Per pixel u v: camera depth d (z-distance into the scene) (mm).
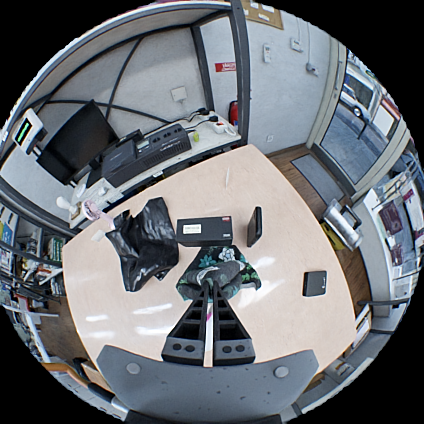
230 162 556
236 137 573
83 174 711
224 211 472
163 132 544
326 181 1250
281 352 245
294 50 272
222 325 64
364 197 753
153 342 318
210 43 301
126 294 400
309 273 317
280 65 454
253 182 501
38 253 545
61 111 271
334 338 196
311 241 380
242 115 463
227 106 770
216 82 577
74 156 461
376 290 462
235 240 428
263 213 448
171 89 542
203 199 503
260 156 550
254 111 863
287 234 407
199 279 171
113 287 415
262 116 927
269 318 313
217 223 360
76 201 608
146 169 557
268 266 380
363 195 865
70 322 938
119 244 406
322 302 287
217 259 411
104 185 593
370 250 653
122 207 553
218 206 483
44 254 835
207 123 634
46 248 950
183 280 333
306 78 534
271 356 246
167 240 459
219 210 477
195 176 551
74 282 439
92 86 289
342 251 926
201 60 384
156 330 339
